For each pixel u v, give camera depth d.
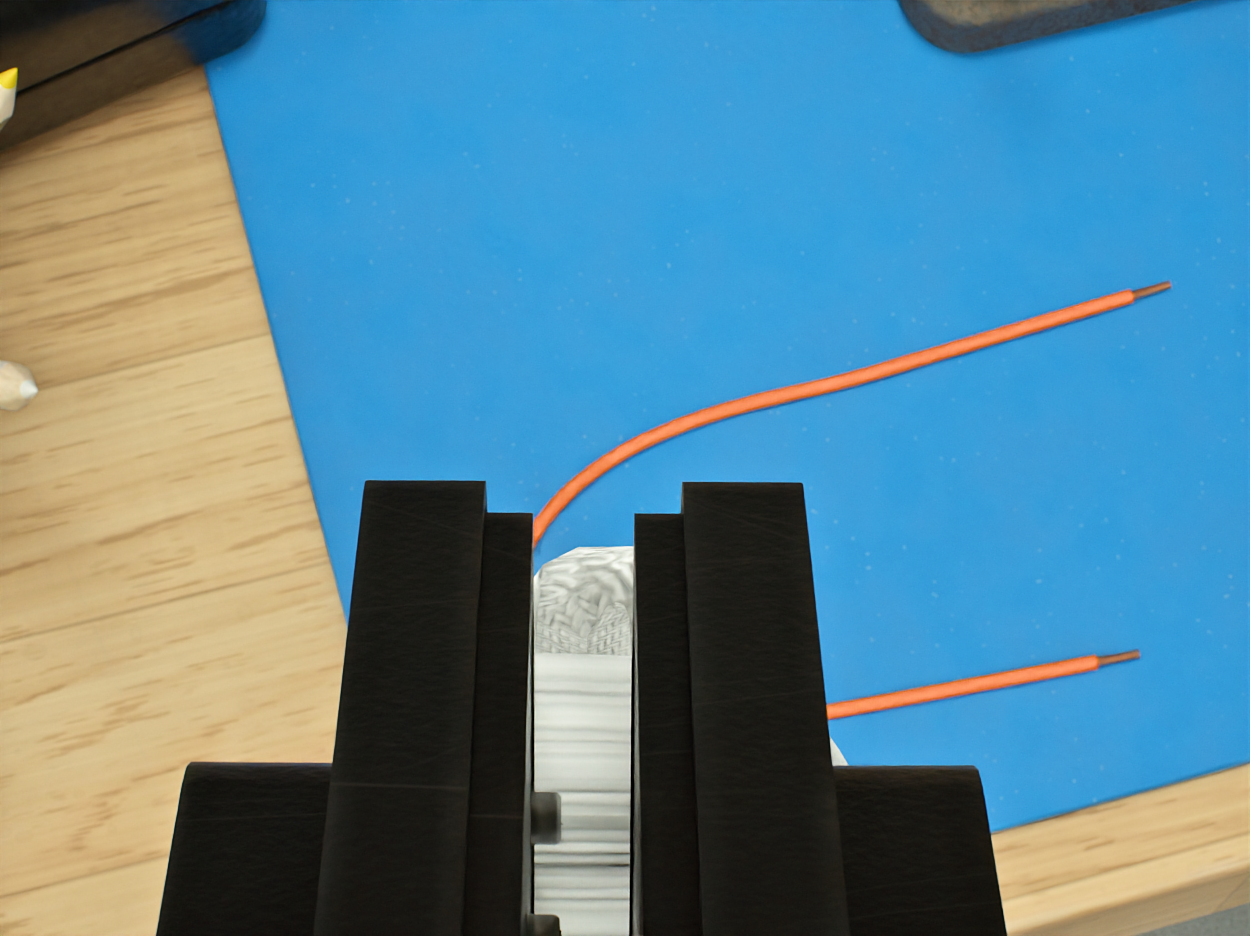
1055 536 0.650
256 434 0.651
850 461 0.652
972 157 0.673
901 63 0.679
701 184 0.668
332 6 0.676
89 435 0.650
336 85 0.671
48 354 0.654
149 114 0.671
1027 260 0.667
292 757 0.632
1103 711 0.640
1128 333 0.663
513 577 0.146
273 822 0.142
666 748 0.135
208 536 0.645
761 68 0.677
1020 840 0.634
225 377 0.655
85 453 0.648
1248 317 0.666
